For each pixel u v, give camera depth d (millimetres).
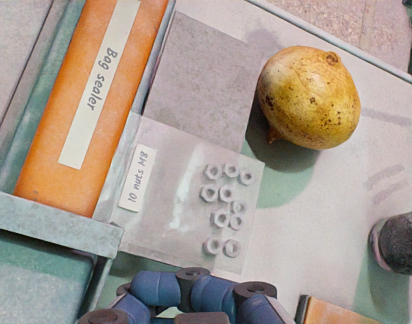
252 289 182
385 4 1754
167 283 202
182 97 363
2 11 377
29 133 315
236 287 186
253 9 487
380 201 500
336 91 388
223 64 385
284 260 439
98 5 269
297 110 386
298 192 461
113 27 270
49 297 264
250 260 425
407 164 528
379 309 470
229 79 384
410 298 489
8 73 369
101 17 268
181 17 378
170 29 372
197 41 380
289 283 435
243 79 390
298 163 468
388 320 471
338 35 1624
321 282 450
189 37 377
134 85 279
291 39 499
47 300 263
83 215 264
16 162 308
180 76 367
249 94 389
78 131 261
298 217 455
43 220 250
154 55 366
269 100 404
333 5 1645
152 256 327
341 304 453
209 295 190
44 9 392
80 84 263
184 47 374
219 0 473
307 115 384
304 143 411
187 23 380
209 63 380
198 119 365
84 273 275
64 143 259
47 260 268
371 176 503
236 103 382
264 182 448
